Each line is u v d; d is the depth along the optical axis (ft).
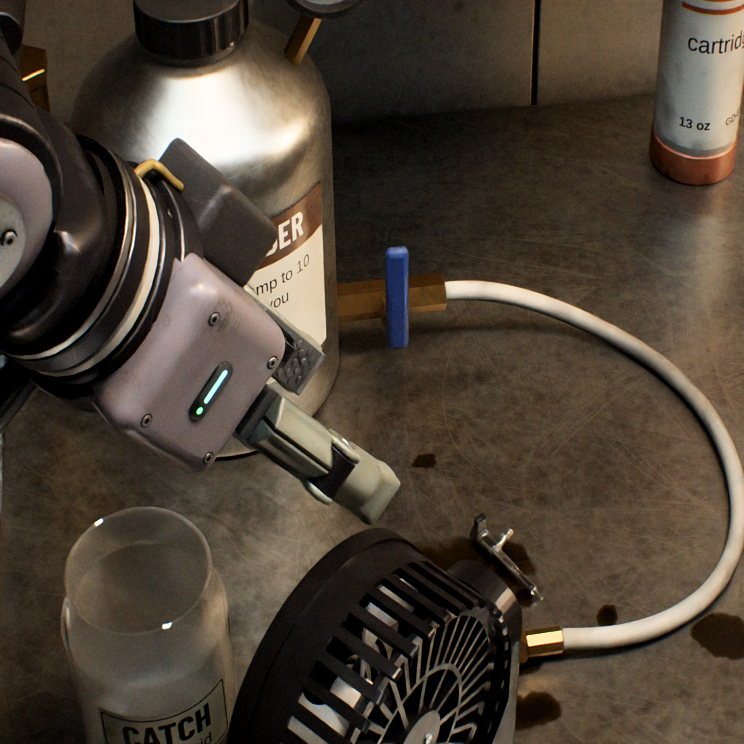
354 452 1.875
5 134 1.332
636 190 3.204
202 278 1.584
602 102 3.419
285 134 2.445
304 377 2.129
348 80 3.338
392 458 2.711
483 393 2.813
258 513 2.628
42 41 3.182
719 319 2.934
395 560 1.951
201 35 2.386
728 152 3.190
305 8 2.416
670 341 2.895
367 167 3.271
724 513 2.607
